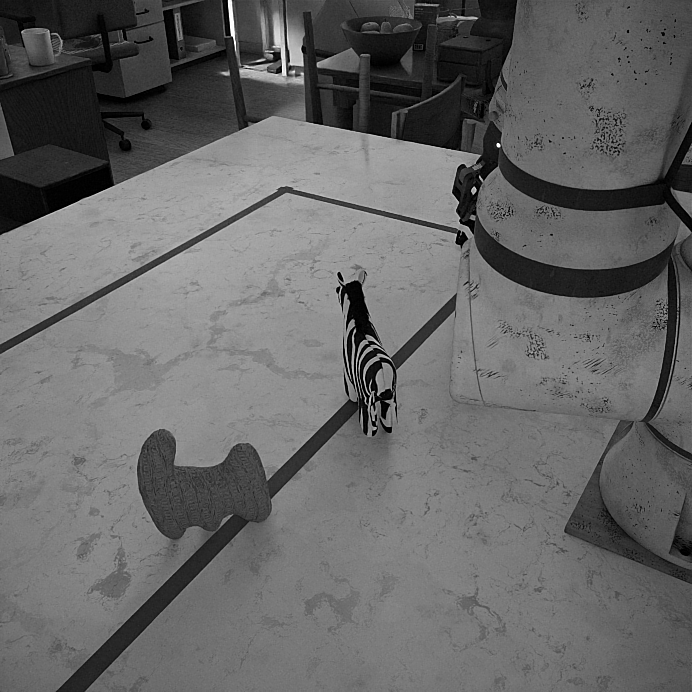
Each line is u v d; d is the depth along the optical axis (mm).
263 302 1166
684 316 627
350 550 761
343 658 662
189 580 733
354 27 2445
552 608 703
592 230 565
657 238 575
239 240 1345
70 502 820
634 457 758
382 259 1280
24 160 2084
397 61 2391
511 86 551
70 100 2497
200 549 764
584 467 857
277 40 5547
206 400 965
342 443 894
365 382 861
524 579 730
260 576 736
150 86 4753
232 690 639
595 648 669
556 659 660
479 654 665
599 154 524
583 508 793
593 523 776
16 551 766
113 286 1211
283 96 4769
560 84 505
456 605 706
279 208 1459
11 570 746
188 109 4559
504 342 648
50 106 2438
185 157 1693
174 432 914
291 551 761
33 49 2400
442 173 1600
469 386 677
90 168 2036
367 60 1799
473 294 651
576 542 767
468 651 667
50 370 1023
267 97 4754
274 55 5467
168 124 4327
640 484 744
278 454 879
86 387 991
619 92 494
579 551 758
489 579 730
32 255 1303
